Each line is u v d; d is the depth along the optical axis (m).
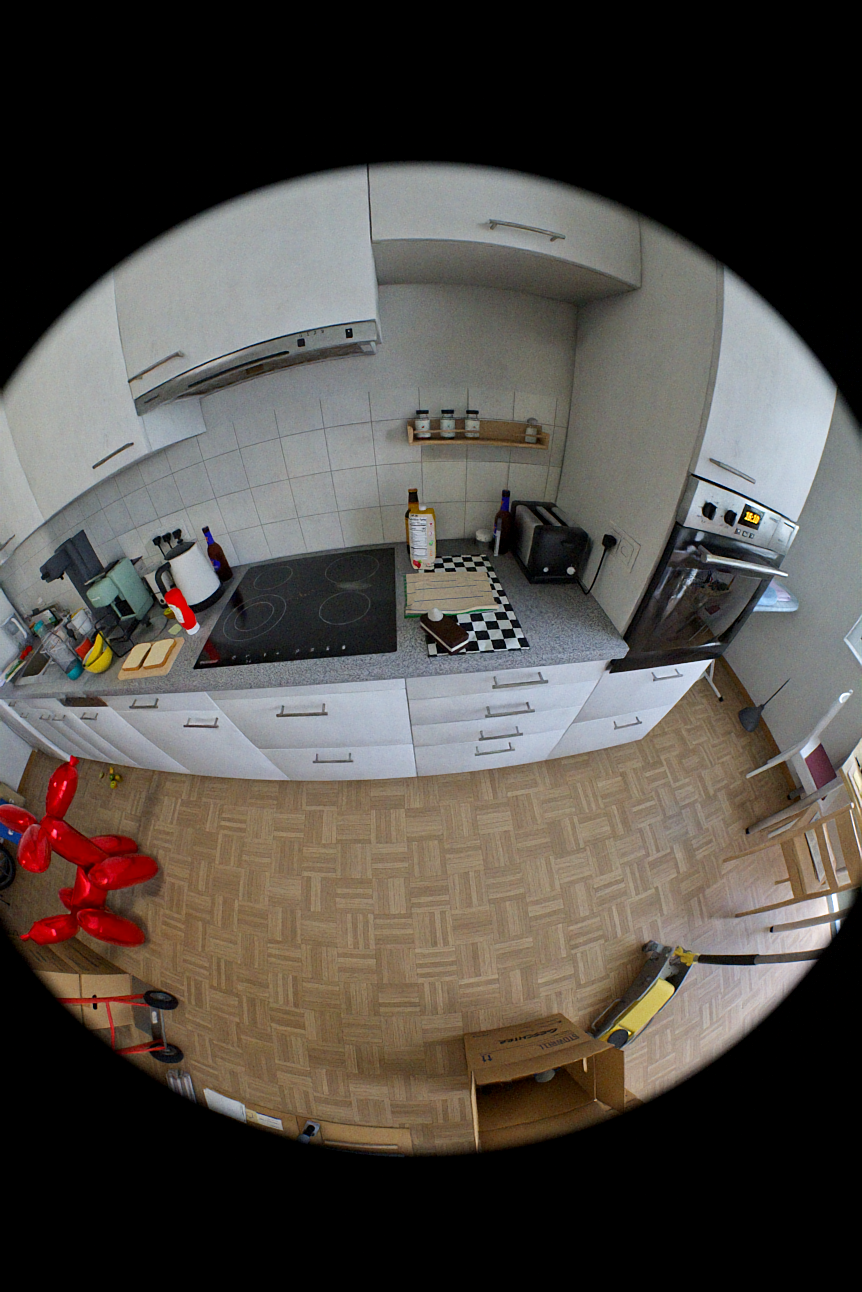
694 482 0.379
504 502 0.877
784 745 1.077
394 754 1.102
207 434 0.675
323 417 0.722
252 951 0.796
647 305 0.240
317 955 0.826
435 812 1.276
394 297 0.455
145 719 0.860
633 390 0.431
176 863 1.017
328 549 1.087
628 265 0.176
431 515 0.803
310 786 1.365
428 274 0.363
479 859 1.118
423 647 0.718
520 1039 0.474
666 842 1.023
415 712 0.891
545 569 0.826
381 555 1.016
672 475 0.429
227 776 1.263
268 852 1.129
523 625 0.759
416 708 0.875
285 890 1.015
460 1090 0.366
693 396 0.287
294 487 0.883
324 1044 0.526
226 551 1.017
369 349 0.504
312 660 0.703
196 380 0.363
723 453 0.323
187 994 0.555
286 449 0.779
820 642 0.805
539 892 0.990
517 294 0.436
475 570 0.936
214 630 0.796
